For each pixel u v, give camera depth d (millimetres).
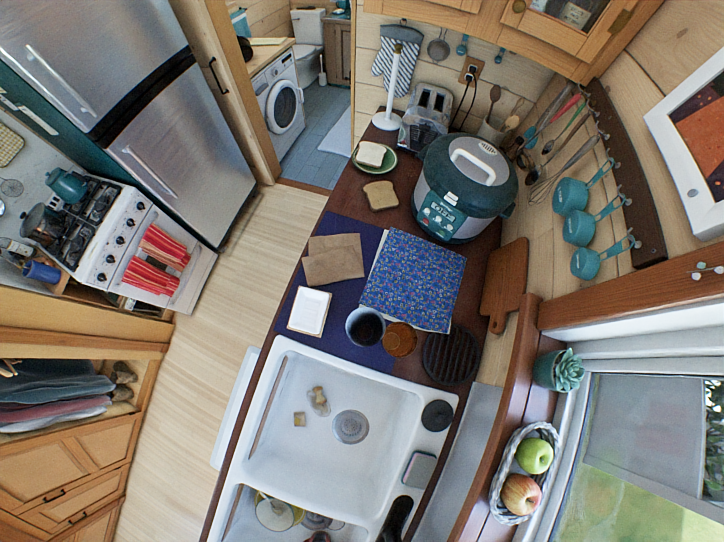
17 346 480
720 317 129
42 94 322
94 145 552
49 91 326
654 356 231
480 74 656
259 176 1774
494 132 745
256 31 1581
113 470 973
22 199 615
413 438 564
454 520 383
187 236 1265
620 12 203
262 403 587
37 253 683
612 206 271
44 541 494
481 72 647
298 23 1805
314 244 719
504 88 665
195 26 638
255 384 601
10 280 474
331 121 2131
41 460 551
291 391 767
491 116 770
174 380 1380
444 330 636
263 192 1850
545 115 526
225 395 1382
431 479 533
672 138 170
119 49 435
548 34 299
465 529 303
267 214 1788
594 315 281
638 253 222
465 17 350
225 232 1533
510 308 548
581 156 361
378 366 629
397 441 635
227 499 479
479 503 320
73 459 712
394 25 573
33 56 246
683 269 154
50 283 619
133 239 883
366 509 530
